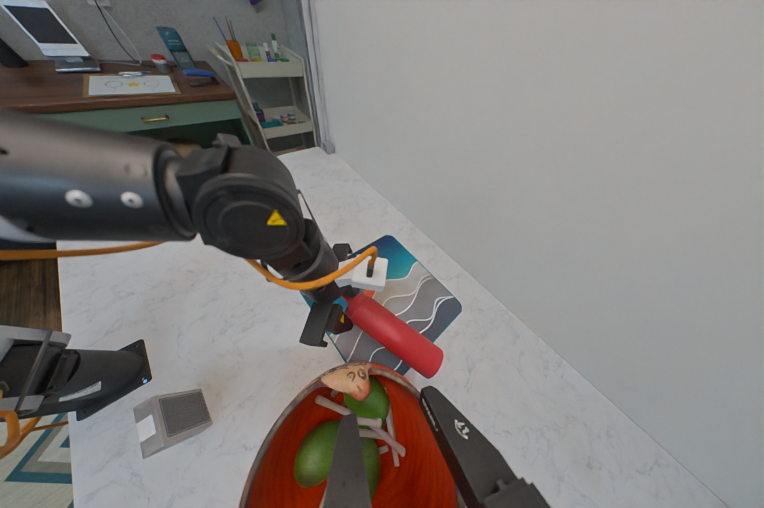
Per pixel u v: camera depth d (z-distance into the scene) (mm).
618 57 200
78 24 852
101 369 265
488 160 347
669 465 356
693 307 249
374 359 376
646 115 205
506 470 120
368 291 454
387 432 275
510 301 473
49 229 77
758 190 180
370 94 479
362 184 685
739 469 297
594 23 201
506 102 287
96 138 77
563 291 364
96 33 890
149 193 83
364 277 179
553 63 235
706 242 216
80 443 266
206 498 256
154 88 855
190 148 1141
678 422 328
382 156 563
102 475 254
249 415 307
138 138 87
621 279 290
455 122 358
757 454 273
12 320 910
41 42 788
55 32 794
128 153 80
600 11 195
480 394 374
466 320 455
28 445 713
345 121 613
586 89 226
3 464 682
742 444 280
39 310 947
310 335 194
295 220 116
